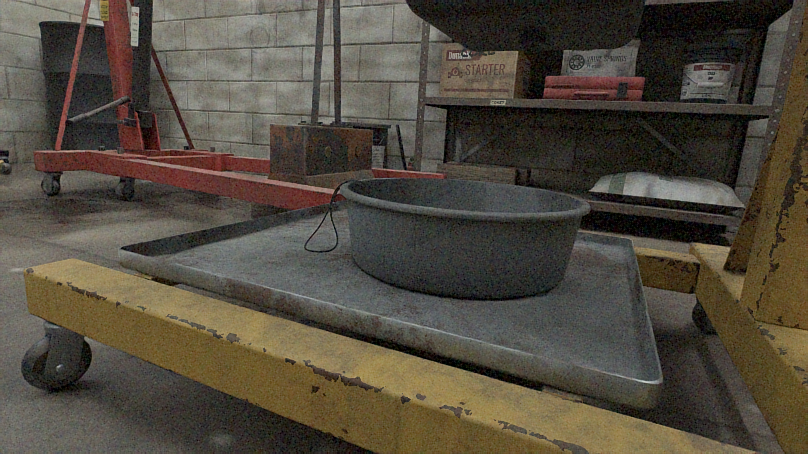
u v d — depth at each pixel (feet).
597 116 6.657
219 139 10.009
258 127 9.467
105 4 6.393
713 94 5.211
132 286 1.596
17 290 2.745
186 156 6.588
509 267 1.585
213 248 2.091
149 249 1.911
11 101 9.075
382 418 1.075
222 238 2.265
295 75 8.844
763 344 1.427
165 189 7.017
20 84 9.172
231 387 1.294
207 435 1.581
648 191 5.424
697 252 2.562
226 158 7.013
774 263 1.474
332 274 1.821
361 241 1.790
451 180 2.531
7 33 8.857
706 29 5.829
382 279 1.740
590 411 1.014
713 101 5.228
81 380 1.859
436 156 7.863
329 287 1.671
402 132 8.062
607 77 5.442
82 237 4.015
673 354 2.418
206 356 1.319
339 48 5.215
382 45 7.947
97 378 1.881
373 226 1.692
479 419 0.969
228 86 9.649
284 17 8.731
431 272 1.602
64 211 5.030
